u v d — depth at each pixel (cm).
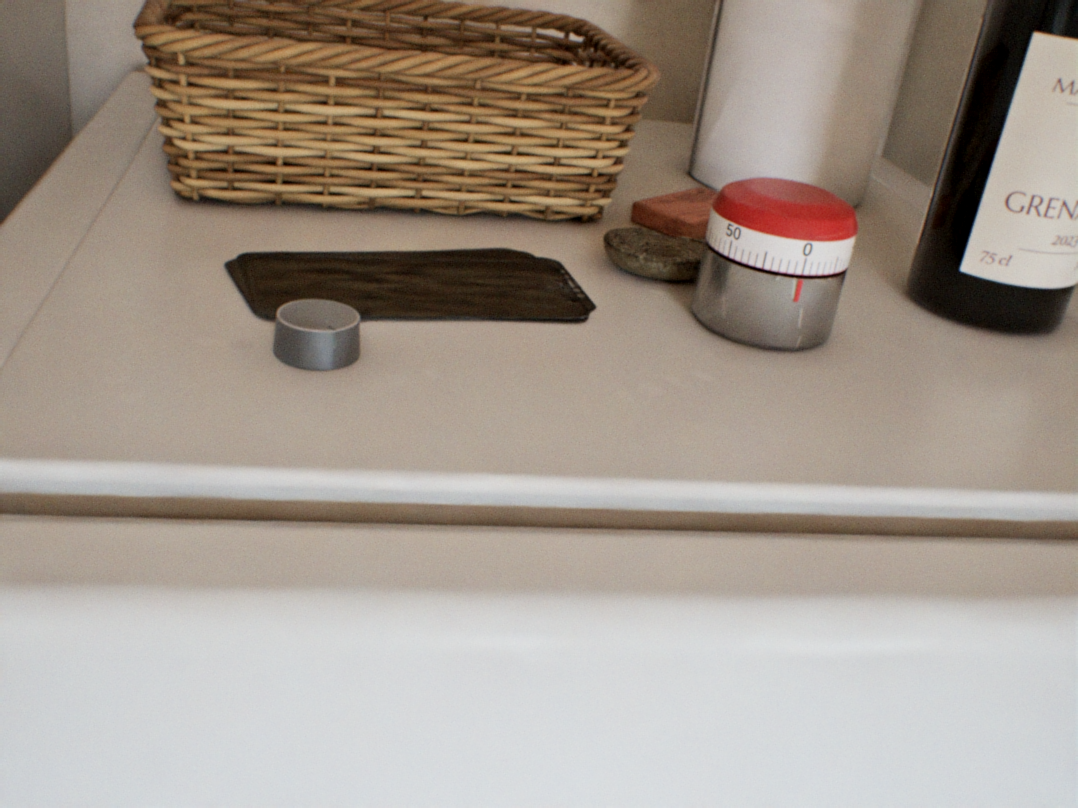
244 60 51.1
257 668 29.5
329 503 35.0
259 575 30.3
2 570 29.1
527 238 57.0
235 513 34.7
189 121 52.6
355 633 29.7
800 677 32.5
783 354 47.6
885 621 32.6
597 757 32.8
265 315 44.2
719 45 67.6
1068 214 50.3
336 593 30.2
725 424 41.0
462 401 40.0
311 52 51.3
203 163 53.8
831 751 34.1
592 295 51.0
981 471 40.2
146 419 36.1
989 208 51.0
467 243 55.1
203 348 41.2
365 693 30.4
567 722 32.0
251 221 54.1
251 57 51.0
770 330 47.1
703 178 70.2
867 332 51.2
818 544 35.3
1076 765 36.1
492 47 70.0
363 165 55.6
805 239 45.4
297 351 40.5
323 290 47.3
